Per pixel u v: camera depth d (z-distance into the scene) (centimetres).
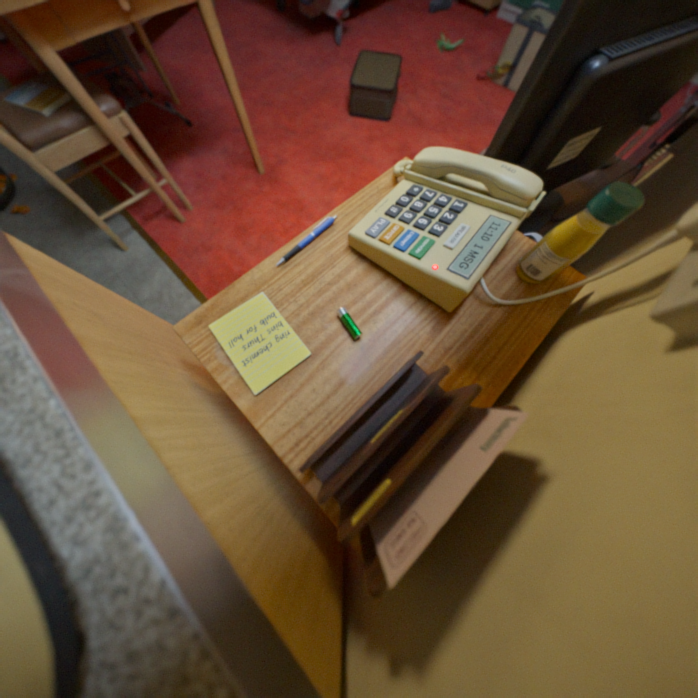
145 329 34.2
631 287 27.8
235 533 18.0
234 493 21.6
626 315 24.4
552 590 11.9
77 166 141.7
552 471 17.2
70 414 13.9
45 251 121.8
